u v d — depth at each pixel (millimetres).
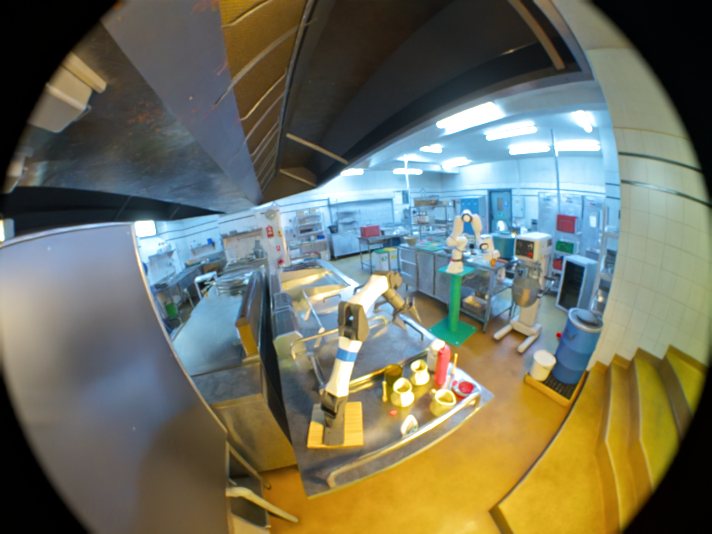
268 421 915
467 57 516
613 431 426
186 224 5622
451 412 559
